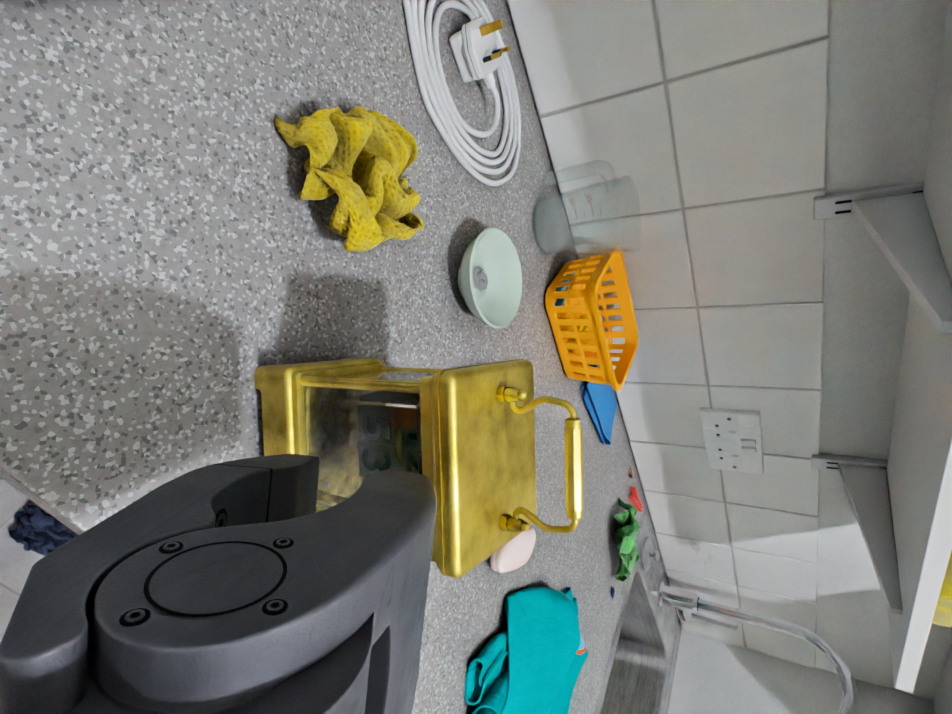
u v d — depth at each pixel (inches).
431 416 9.65
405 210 15.13
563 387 28.20
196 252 11.33
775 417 31.04
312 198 13.09
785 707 46.64
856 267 23.75
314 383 11.62
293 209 13.45
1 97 8.59
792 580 40.72
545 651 23.34
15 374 8.76
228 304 11.96
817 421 29.93
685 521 41.72
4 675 3.13
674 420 34.85
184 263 11.11
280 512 6.90
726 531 40.27
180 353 11.05
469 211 20.37
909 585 22.67
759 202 23.52
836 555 36.96
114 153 9.99
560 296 25.33
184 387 11.12
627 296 28.44
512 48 23.24
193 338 11.28
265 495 6.58
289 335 13.36
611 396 34.02
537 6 22.24
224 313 11.87
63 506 9.32
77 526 9.54
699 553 43.83
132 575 4.04
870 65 18.99
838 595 39.80
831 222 22.97
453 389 9.24
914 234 18.58
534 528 25.29
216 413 11.72
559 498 27.81
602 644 33.69
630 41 21.59
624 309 29.00
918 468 20.92
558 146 25.89
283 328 13.21
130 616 3.57
